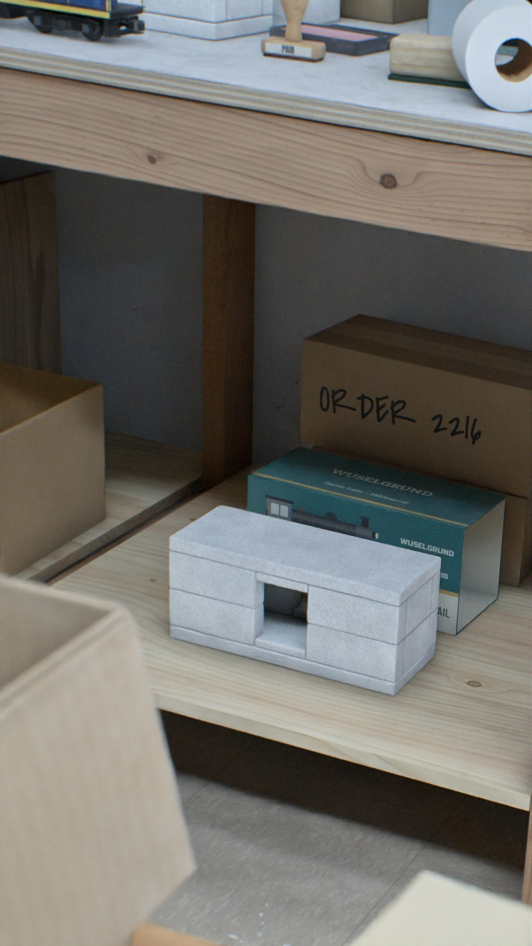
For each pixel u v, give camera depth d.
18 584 0.507
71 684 0.468
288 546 2.116
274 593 2.208
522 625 2.284
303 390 2.427
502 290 2.516
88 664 0.476
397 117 1.618
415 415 2.366
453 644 2.217
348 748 1.966
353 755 1.967
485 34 1.616
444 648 2.205
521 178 1.600
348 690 2.084
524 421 2.301
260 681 2.086
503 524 2.308
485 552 2.334
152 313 2.746
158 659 2.115
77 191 2.715
